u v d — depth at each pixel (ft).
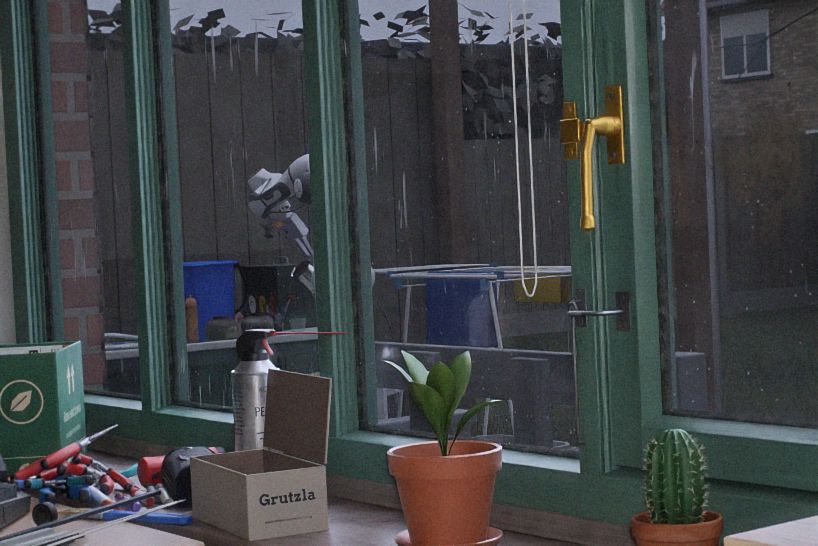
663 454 5.283
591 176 5.895
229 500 6.750
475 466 6.006
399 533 6.268
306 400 6.921
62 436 8.320
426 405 6.114
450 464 5.977
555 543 6.256
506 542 6.318
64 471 7.698
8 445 8.264
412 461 6.013
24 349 8.982
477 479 6.039
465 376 6.238
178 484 7.422
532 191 6.135
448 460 5.975
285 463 7.080
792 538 3.747
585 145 5.888
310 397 6.886
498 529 6.251
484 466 6.031
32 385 8.257
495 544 6.115
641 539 5.290
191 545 6.572
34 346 8.983
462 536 6.056
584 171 5.887
